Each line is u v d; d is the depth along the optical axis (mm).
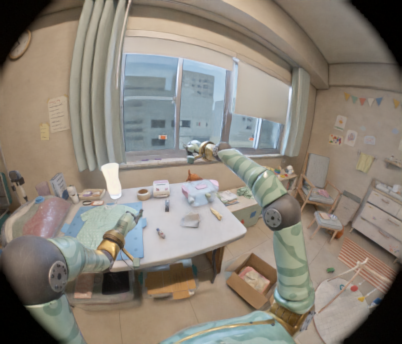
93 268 138
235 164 272
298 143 1800
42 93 507
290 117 1626
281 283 147
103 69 667
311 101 1899
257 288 744
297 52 1017
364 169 1199
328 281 662
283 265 153
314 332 309
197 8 652
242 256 1023
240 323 110
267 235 1451
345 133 1515
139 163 1097
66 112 683
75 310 388
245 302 716
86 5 288
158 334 451
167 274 764
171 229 641
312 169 1838
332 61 1236
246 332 89
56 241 81
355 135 1335
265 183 205
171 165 1259
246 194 1491
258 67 1221
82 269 99
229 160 288
